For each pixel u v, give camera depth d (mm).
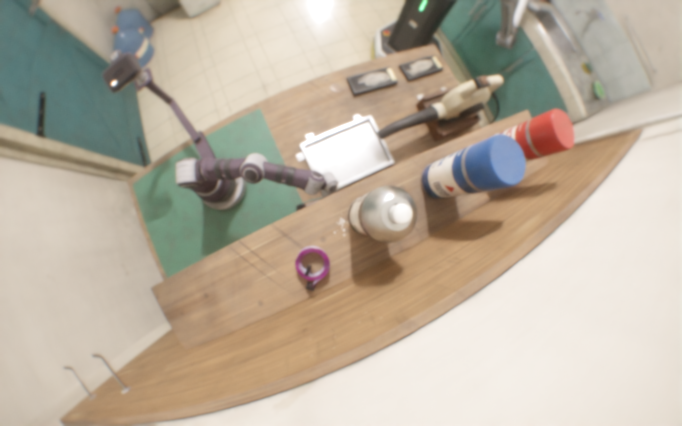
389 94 866
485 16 1215
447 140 897
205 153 661
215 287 379
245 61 1582
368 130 852
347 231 408
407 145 875
